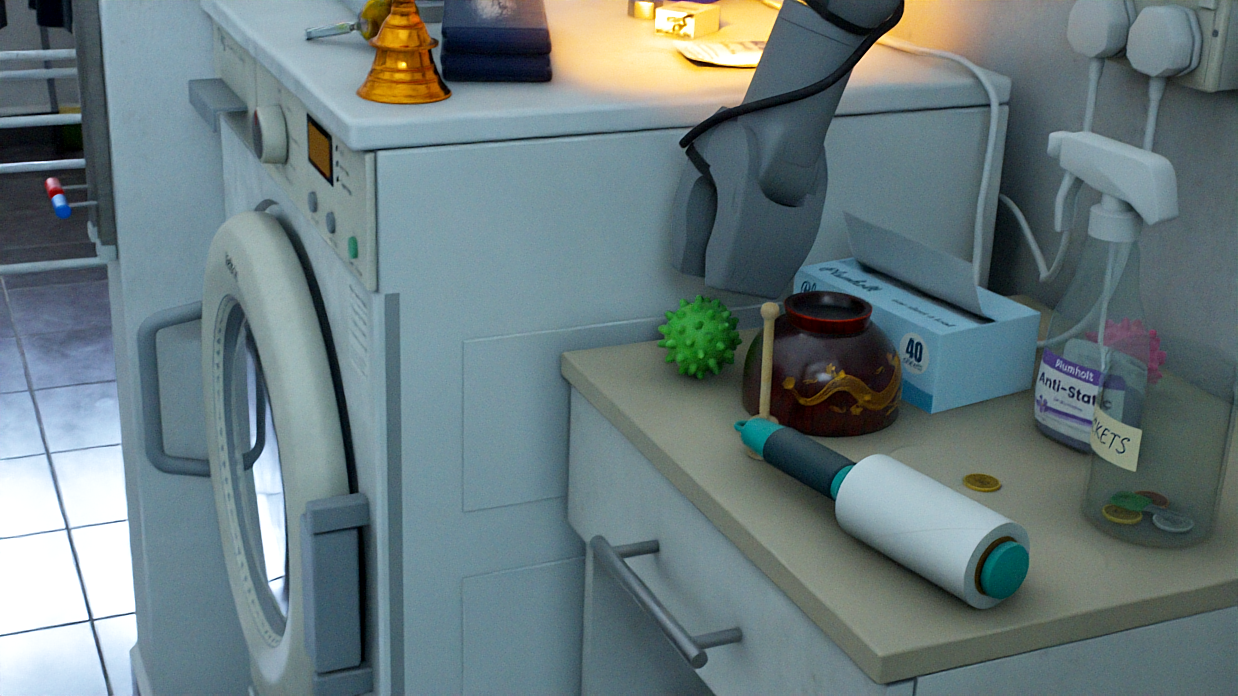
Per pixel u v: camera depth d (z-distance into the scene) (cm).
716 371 124.7
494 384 131.7
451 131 123.1
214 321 166.8
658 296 135.0
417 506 133.0
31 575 253.6
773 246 120.6
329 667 138.2
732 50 141.9
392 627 136.0
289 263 144.7
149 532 195.6
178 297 187.1
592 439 128.7
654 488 118.6
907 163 140.1
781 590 100.5
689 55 141.7
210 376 172.6
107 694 224.6
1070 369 114.7
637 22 159.3
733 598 108.6
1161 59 120.2
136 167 180.3
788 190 120.5
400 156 122.2
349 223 127.9
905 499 97.5
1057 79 141.7
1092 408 113.9
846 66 117.0
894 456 114.4
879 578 98.4
